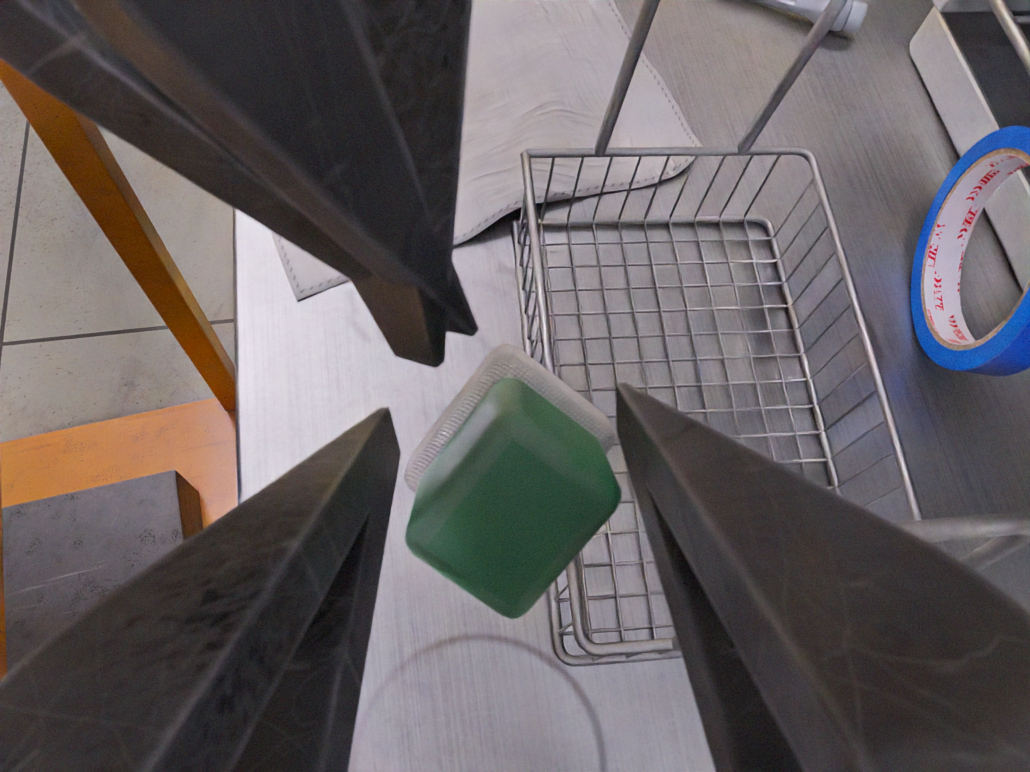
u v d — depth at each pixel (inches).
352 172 2.97
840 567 2.66
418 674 10.89
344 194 2.98
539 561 3.89
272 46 2.50
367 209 3.11
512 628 11.22
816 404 12.77
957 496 12.50
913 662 2.20
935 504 12.42
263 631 2.91
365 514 4.19
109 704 2.42
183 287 32.84
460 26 3.05
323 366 12.66
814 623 2.42
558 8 16.03
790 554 2.78
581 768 10.54
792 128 15.40
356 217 3.08
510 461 3.76
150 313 51.90
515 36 15.62
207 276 53.30
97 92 3.17
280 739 3.56
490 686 10.89
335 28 2.65
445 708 10.73
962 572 2.53
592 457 4.00
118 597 2.98
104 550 35.96
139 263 29.60
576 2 16.19
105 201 26.12
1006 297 14.14
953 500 12.47
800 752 2.36
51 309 51.52
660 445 3.76
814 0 16.13
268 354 12.68
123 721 2.35
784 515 3.02
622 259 13.87
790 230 14.39
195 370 50.49
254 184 3.45
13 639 34.13
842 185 14.91
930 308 13.38
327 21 2.61
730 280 13.85
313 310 13.05
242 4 2.36
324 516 3.58
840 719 2.05
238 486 11.80
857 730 2.01
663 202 14.44
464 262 13.62
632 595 11.39
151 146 3.38
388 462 4.66
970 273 14.29
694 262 13.79
